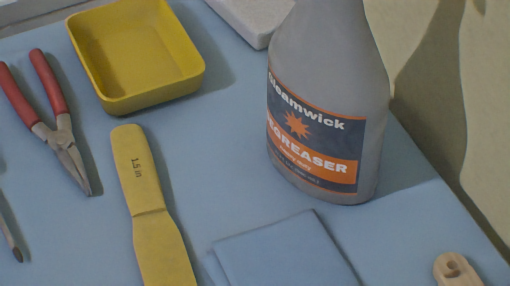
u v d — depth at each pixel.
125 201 0.772
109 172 0.793
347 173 0.739
